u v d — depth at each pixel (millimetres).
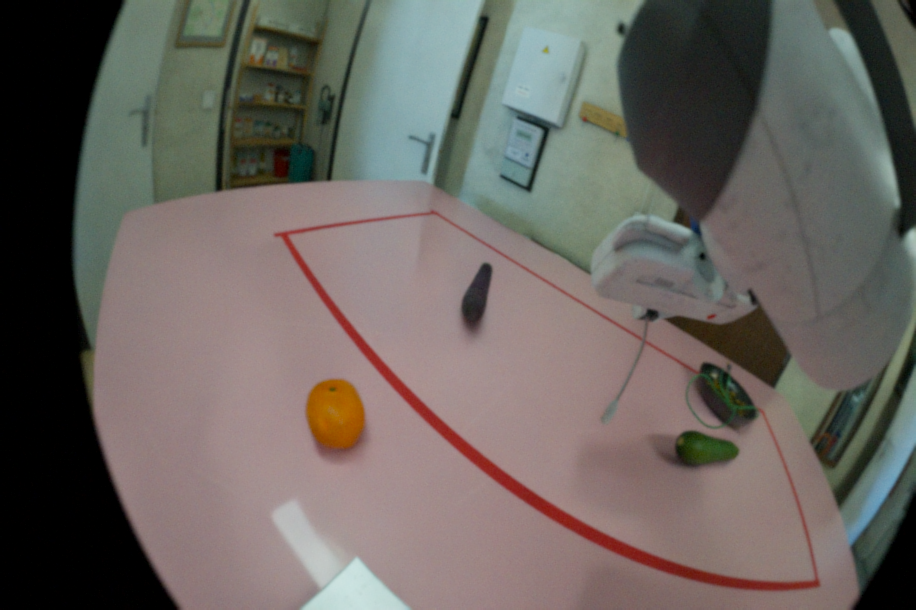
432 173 1468
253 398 193
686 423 452
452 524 208
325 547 132
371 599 112
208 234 315
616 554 215
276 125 2391
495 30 1466
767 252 64
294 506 143
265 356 243
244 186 2230
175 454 71
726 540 220
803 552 140
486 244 878
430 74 1356
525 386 420
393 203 868
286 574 89
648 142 79
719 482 323
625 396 479
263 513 116
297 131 2778
